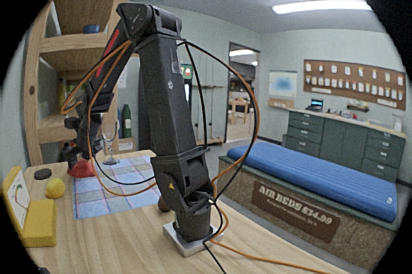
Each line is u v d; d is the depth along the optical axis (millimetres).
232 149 2032
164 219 370
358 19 1830
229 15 3215
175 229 311
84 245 249
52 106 1238
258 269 243
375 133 2028
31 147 520
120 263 234
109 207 381
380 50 1958
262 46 4271
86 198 397
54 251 205
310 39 3198
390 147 1802
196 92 3592
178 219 289
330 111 3189
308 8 2125
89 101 387
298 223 1350
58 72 1222
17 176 222
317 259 241
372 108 2408
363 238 852
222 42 3655
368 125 2111
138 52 286
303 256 257
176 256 271
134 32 249
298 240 1315
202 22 3263
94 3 768
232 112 6683
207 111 3846
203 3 2699
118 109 2563
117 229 316
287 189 1441
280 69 4001
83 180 484
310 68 3328
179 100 280
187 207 270
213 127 4030
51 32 809
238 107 11058
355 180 1222
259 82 4563
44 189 386
